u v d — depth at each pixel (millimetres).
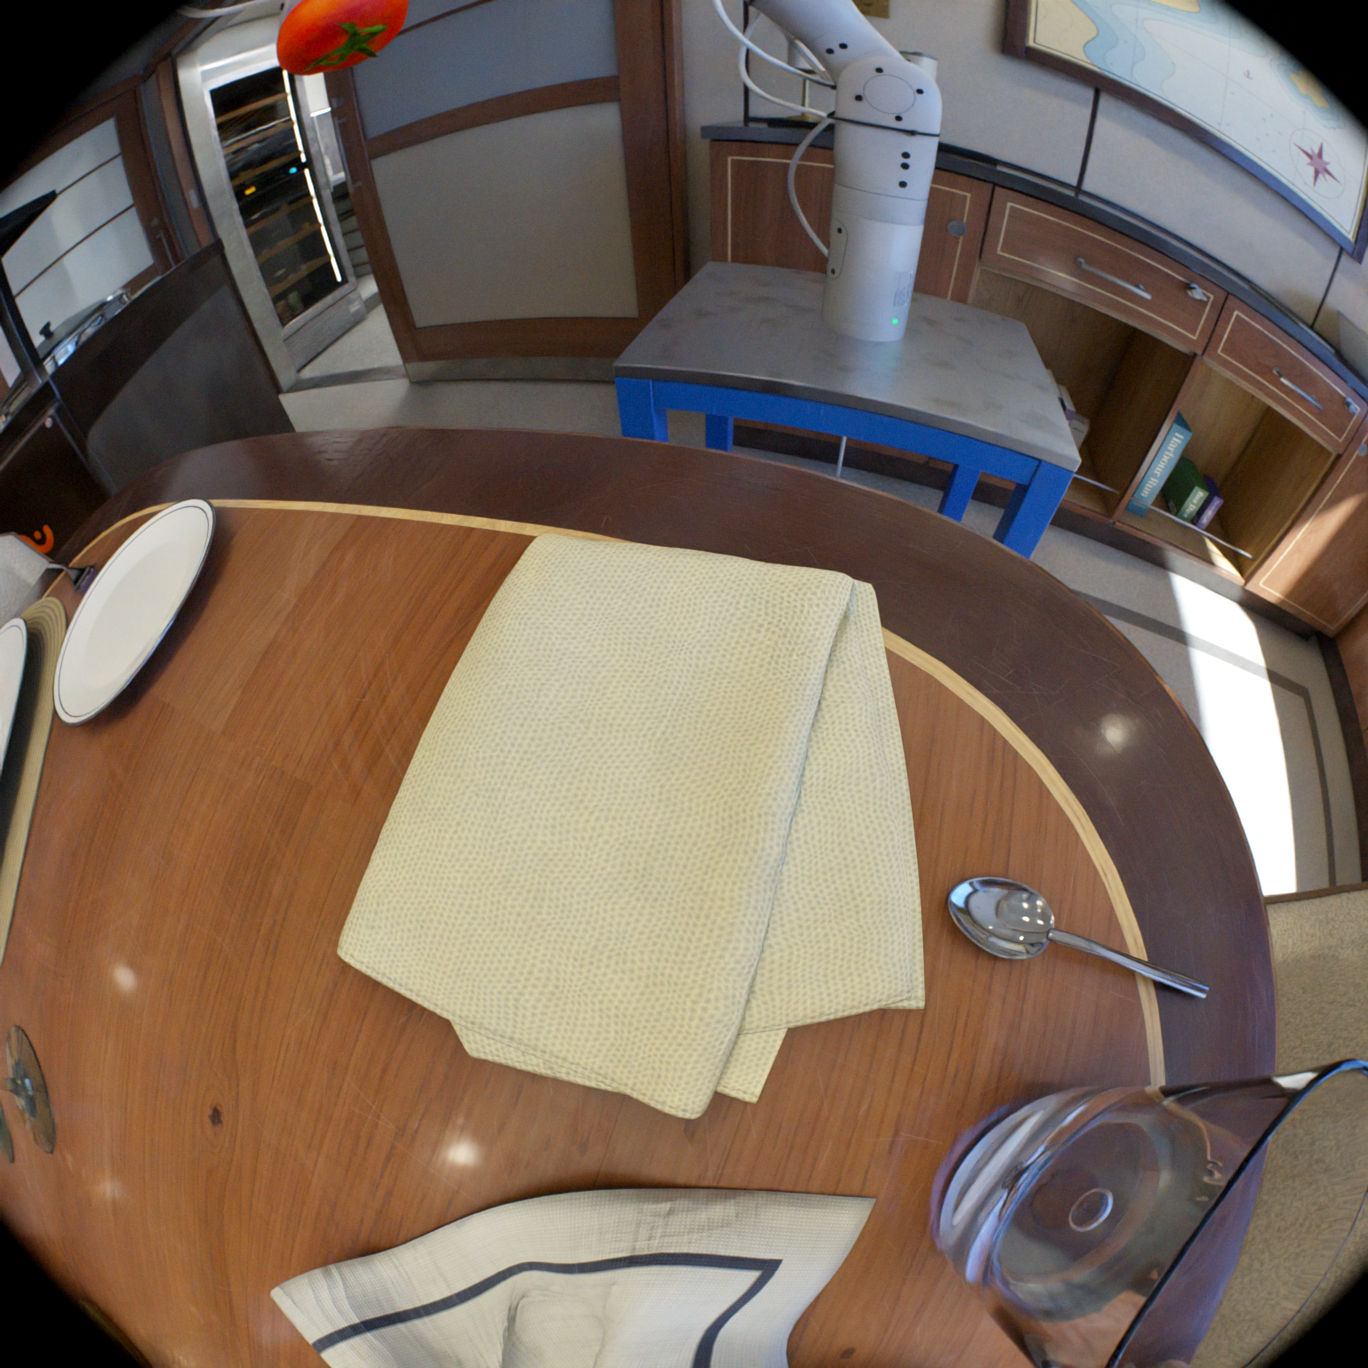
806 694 161
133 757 175
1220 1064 110
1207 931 136
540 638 170
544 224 1105
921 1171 112
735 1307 85
